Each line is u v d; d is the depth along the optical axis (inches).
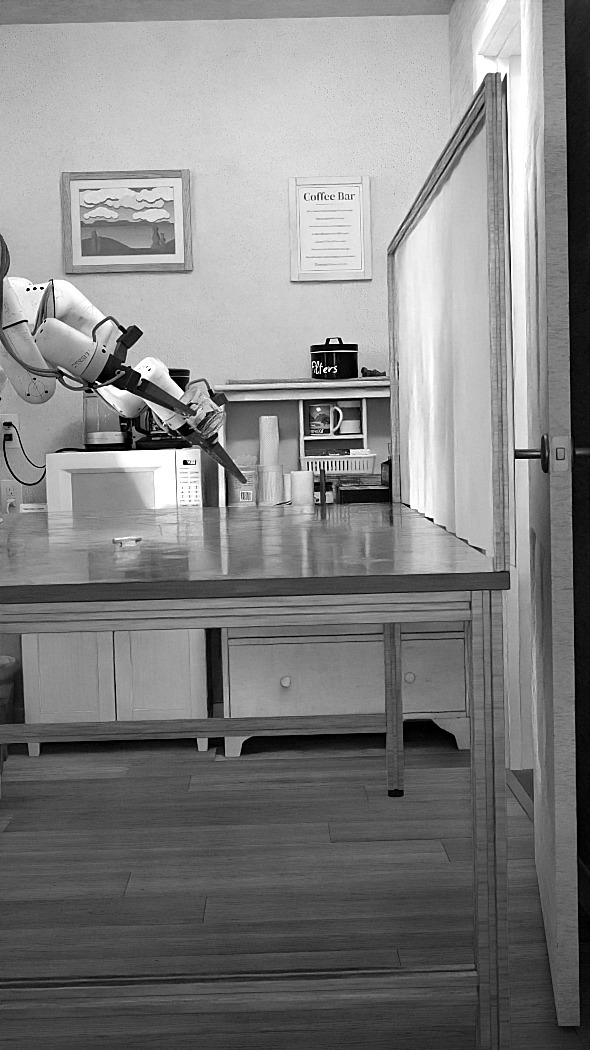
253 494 180.99
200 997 80.50
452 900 119.30
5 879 128.26
